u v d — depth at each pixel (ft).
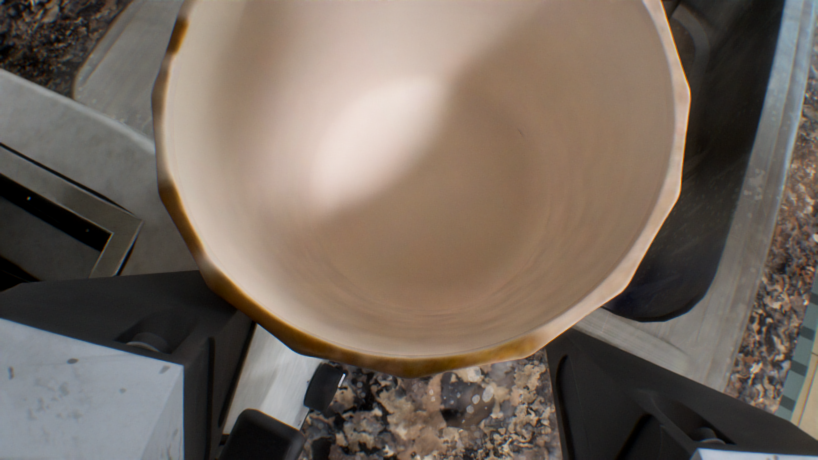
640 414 0.286
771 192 1.214
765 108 1.279
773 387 1.103
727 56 1.711
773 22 1.393
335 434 1.083
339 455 1.072
